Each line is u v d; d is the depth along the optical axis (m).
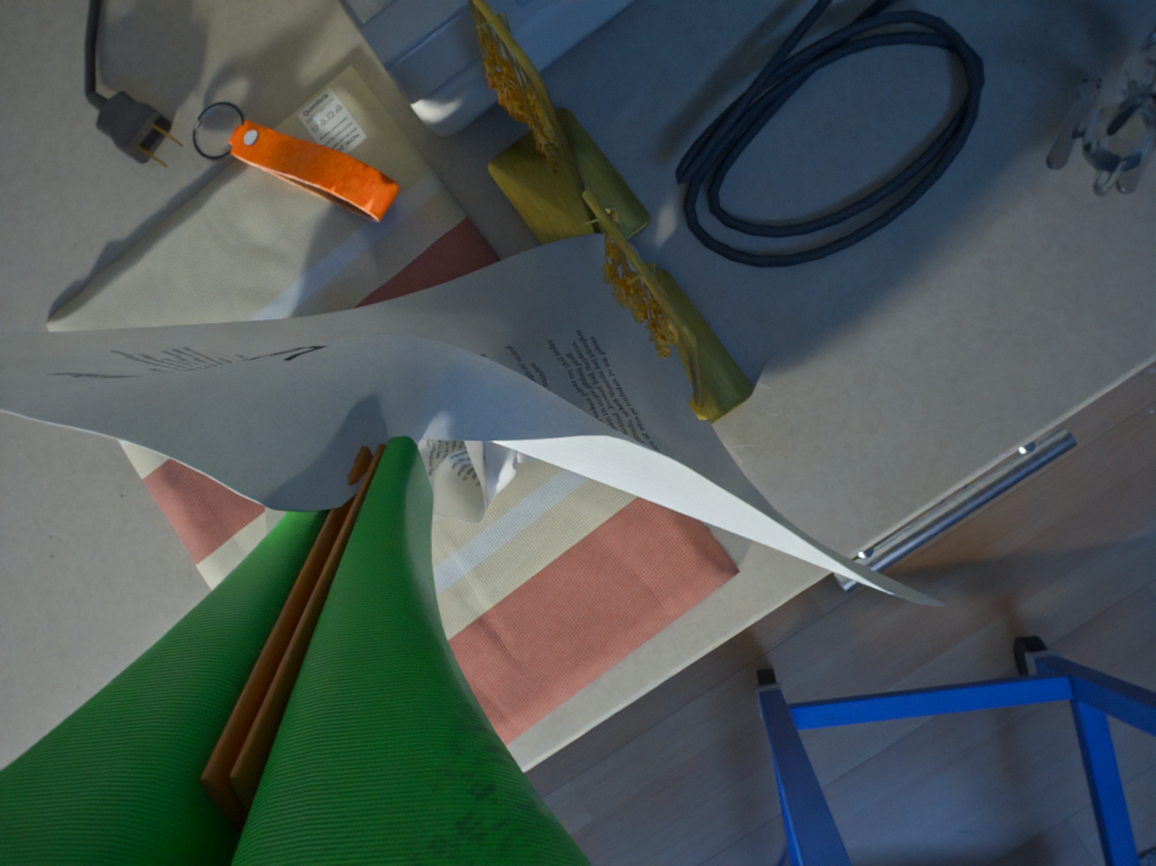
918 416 0.350
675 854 1.228
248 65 0.421
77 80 0.438
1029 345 0.345
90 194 0.431
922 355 0.352
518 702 0.365
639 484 0.225
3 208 0.439
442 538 0.378
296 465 0.095
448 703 0.065
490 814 0.055
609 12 0.369
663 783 1.241
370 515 0.090
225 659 0.073
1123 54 0.349
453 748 0.060
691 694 1.245
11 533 0.420
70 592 0.411
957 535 1.202
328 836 0.055
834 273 0.362
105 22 0.439
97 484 0.414
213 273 0.412
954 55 0.361
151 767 0.064
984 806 1.163
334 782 0.059
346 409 0.106
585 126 0.387
